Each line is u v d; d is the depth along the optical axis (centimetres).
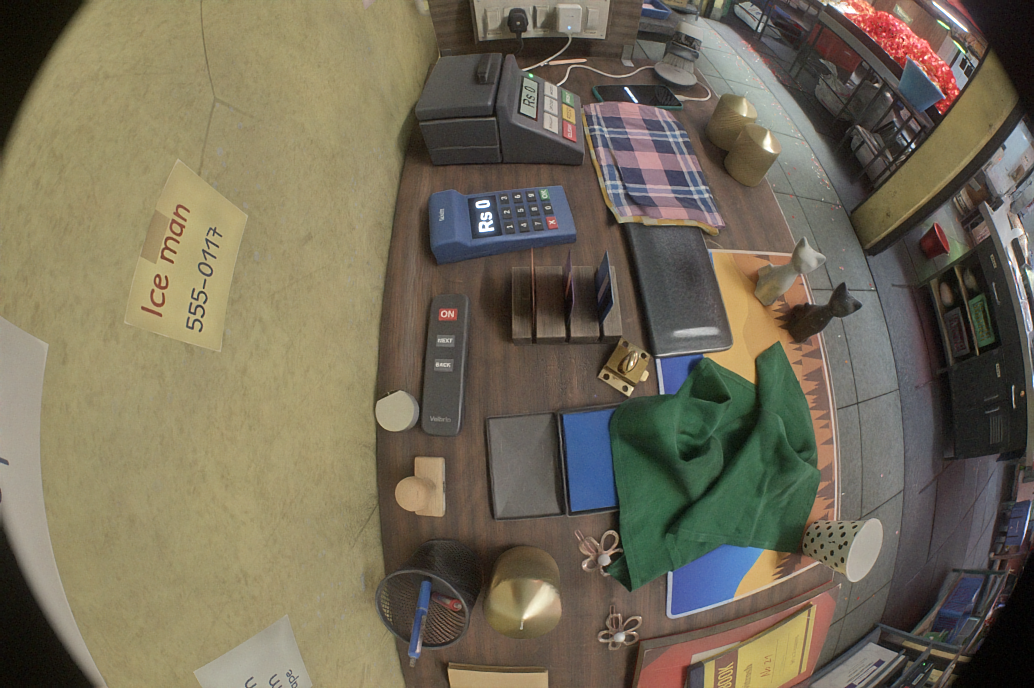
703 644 23.8
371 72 31.6
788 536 28.3
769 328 36.1
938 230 108.5
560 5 38.3
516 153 42.0
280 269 20.6
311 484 22.1
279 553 16.2
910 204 80.4
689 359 35.5
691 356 35.6
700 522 28.3
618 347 35.0
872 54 78.8
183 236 11.2
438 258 38.1
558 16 39.8
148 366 9.2
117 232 6.8
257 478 16.2
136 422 8.0
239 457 15.0
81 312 5.1
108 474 5.6
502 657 26.7
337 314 29.2
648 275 37.2
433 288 39.3
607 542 30.6
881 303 114.4
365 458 32.1
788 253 39.1
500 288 39.0
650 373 35.5
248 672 8.1
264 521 15.8
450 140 39.7
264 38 12.9
